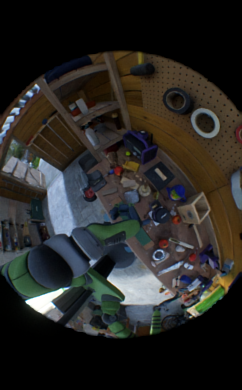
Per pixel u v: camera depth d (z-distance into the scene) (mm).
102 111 358
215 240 239
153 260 423
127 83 132
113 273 1152
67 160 1909
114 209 199
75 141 1583
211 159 173
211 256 174
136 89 159
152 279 940
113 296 237
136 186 561
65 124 982
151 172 564
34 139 666
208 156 182
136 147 501
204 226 377
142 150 472
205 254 242
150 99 179
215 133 67
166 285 295
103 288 280
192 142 227
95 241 97
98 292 266
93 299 827
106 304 153
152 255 437
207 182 267
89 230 109
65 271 51
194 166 317
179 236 428
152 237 476
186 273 286
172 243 428
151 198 540
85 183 524
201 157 230
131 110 378
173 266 348
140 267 1107
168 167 562
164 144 443
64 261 64
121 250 1052
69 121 277
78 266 67
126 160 646
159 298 602
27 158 4574
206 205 271
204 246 320
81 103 232
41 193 1905
